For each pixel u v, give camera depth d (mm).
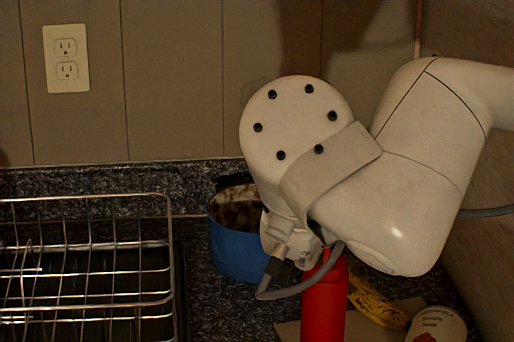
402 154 523
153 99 1414
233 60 1400
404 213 512
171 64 1391
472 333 1181
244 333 1189
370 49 1416
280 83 549
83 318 1168
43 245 1344
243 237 1267
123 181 1455
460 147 528
